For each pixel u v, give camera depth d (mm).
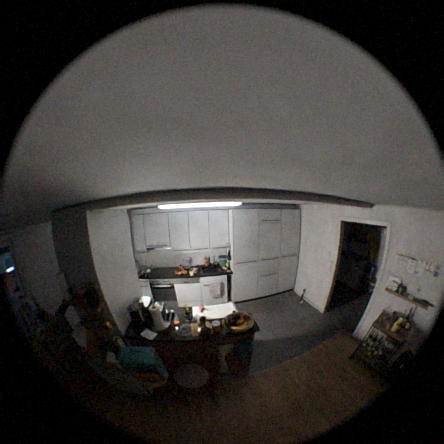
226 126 192
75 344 938
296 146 250
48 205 404
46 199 294
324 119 131
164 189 781
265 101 123
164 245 2844
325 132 166
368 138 127
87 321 686
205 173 506
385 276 1071
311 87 78
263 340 1958
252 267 3089
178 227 2898
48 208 474
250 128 198
